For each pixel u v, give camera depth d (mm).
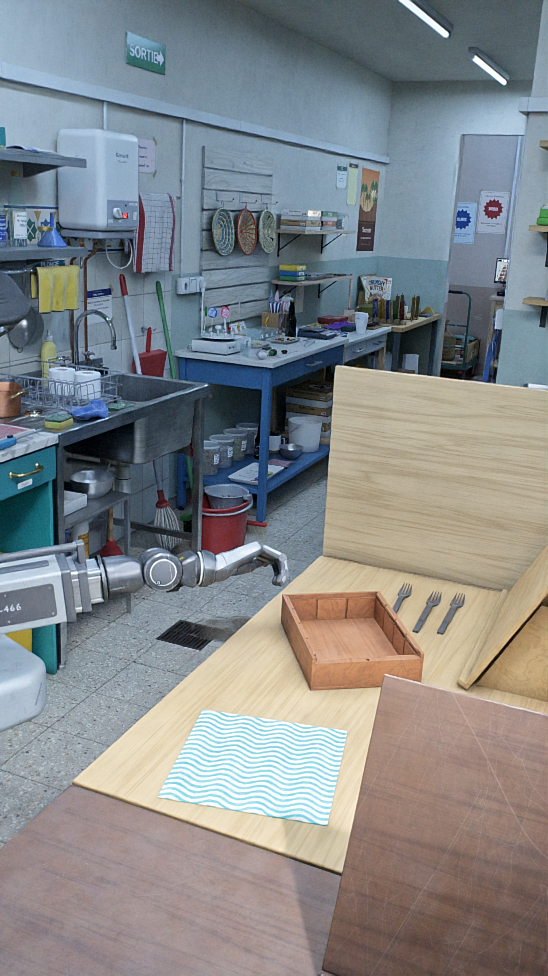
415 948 943
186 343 4932
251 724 1447
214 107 4801
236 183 5132
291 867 1140
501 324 3808
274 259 5833
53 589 1469
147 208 4163
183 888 1096
